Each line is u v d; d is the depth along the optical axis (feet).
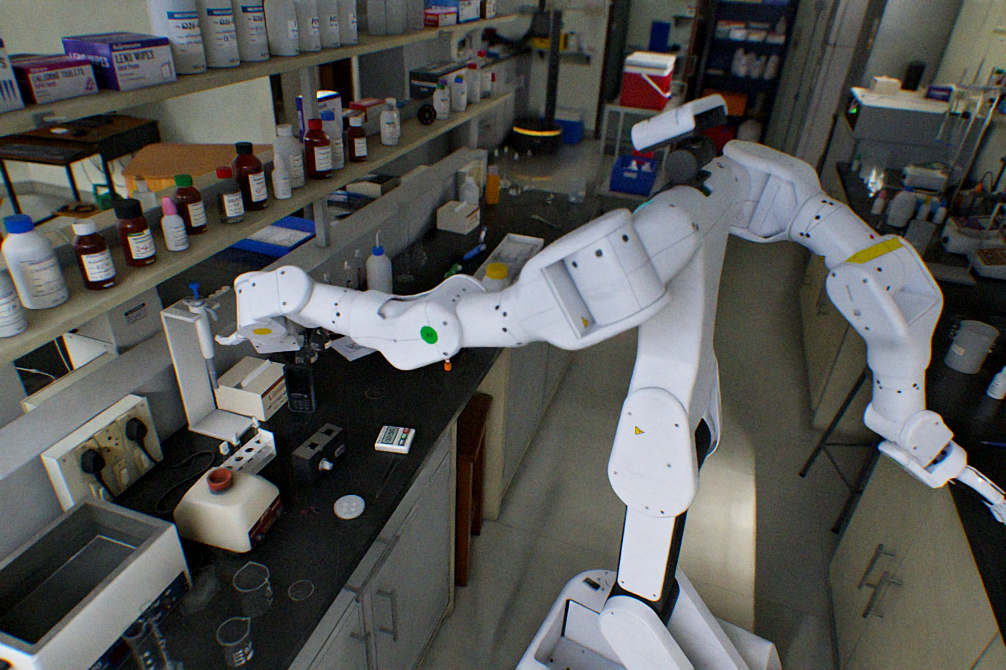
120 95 3.375
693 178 3.145
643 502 3.825
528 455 9.039
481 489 7.385
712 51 21.905
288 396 4.945
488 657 6.442
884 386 3.618
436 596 6.173
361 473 4.495
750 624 6.940
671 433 3.515
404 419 5.028
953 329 6.565
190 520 3.778
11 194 13.173
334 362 5.640
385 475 4.471
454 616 6.812
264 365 5.061
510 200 9.504
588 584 5.742
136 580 3.204
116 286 3.684
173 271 3.963
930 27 14.723
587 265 2.704
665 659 4.396
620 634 4.506
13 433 3.856
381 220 7.103
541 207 9.325
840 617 6.557
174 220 4.041
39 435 3.855
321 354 5.735
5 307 3.117
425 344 3.127
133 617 3.238
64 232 4.269
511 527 7.901
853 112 12.387
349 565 3.836
